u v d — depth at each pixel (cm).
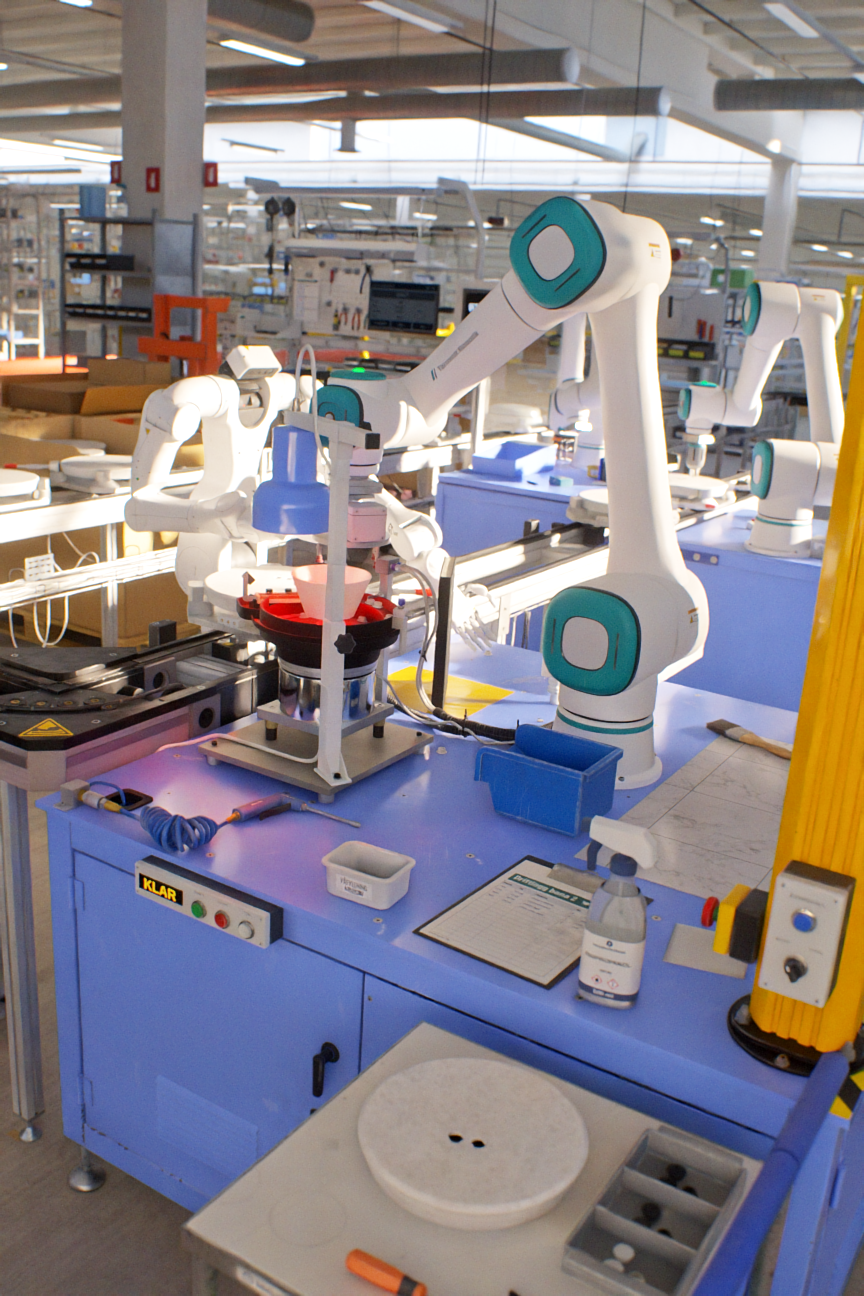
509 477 546.6
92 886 203.6
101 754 218.1
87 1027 213.6
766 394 1156.5
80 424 619.5
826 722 137.1
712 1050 147.6
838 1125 136.3
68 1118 223.7
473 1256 118.4
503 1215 120.7
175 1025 199.7
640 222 220.9
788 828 143.2
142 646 562.1
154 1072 205.8
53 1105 250.5
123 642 522.7
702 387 470.2
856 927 140.7
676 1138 132.2
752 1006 151.9
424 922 173.9
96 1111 218.1
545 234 208.7
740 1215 98.8
